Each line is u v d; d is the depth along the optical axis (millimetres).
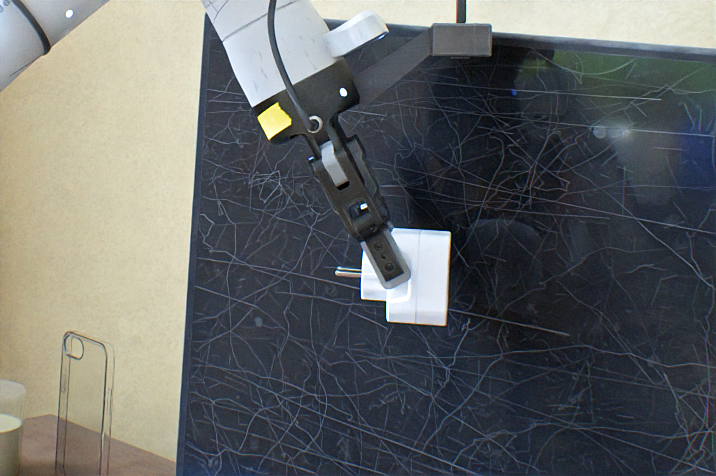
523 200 1066
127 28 1740
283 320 1228
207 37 1293
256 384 1249
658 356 992
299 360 1215
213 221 1286
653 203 995
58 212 1826
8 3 995
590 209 1028
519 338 1068
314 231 1205
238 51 1055
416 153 1133
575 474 1035
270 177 1239
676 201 983
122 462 1553
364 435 1167
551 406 1049
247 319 1257
